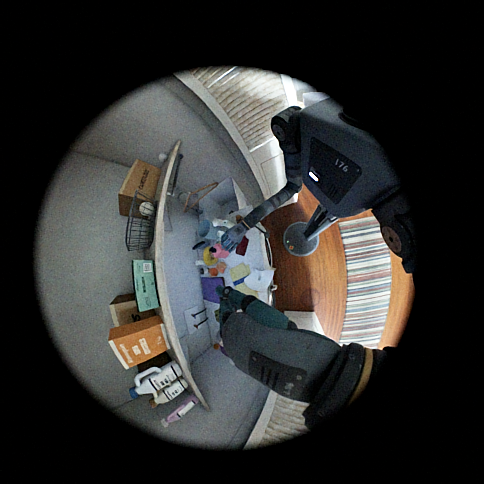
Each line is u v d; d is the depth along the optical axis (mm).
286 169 229
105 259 314
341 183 77
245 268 606
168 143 336
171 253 703
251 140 338
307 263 975
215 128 287
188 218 890
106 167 230
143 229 527
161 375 167
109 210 324
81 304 159
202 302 879
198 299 847
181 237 801
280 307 1177
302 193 937
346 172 54
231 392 304
